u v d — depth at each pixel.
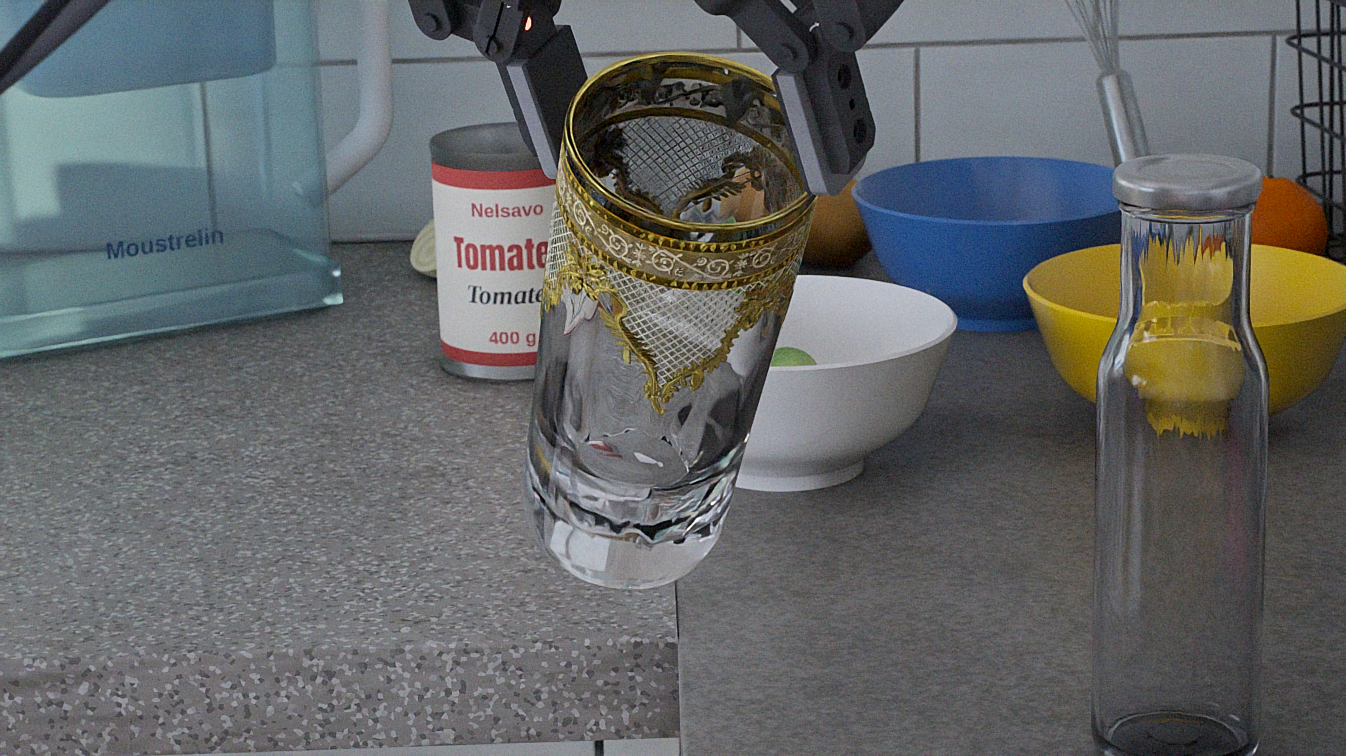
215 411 1.322
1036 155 1.624
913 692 0.984
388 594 1.089
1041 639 1.027
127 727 1.045
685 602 1.072
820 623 1.048
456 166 1.331
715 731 0.957
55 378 1.382
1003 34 1.604
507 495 1.196
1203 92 1.615
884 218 1.389
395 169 1.620
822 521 1.154
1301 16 1.604
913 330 1.236
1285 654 1.007
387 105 1.518
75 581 1.113
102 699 1.042
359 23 1.505
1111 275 1.305
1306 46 1.609
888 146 1.621
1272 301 1.291
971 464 1.217
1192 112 1.618
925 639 1.030
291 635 1.052
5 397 1.354
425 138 1.615
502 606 1.073
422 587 1.095
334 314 1.480
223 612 1.076
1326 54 1.610
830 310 1.266
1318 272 1.273
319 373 1.377
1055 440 1.245
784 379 1.137
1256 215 1.472
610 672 1.042
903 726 0.957
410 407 1.319
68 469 1.246
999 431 1.260
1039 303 1.224
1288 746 0.933
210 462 1.250
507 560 1.121
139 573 1.119
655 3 1.596
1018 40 1.606
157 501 1.202
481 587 1.093
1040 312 1.228
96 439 1.287
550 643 1.039
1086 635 1.029
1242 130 1.622
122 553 1.142
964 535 1.133
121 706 1.042
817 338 1.267
